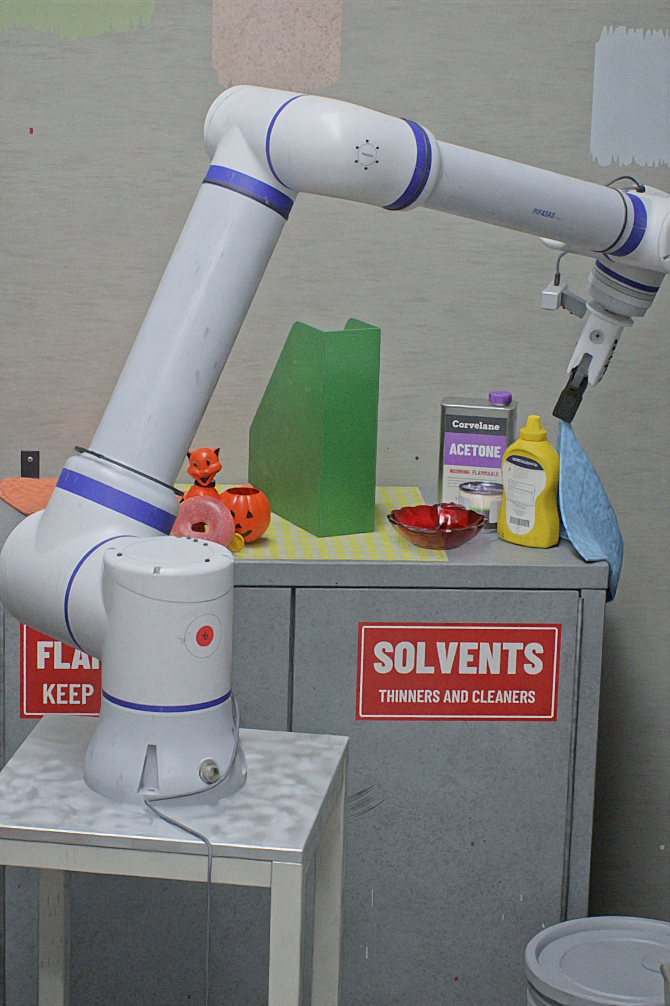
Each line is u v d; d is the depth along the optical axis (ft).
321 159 10.582
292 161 10.678
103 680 10.467
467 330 13.885
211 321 10.864
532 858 13.016
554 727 12.855
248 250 10.896
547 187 11.314
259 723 12.754
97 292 13.711
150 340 10.880
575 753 12.885
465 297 13.841
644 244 11.739
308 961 13.075
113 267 13.685
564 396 12.773
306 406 12.961
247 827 10.144
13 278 13.666
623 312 12.488
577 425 14.050
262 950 13.045
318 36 13.459
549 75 13.584
